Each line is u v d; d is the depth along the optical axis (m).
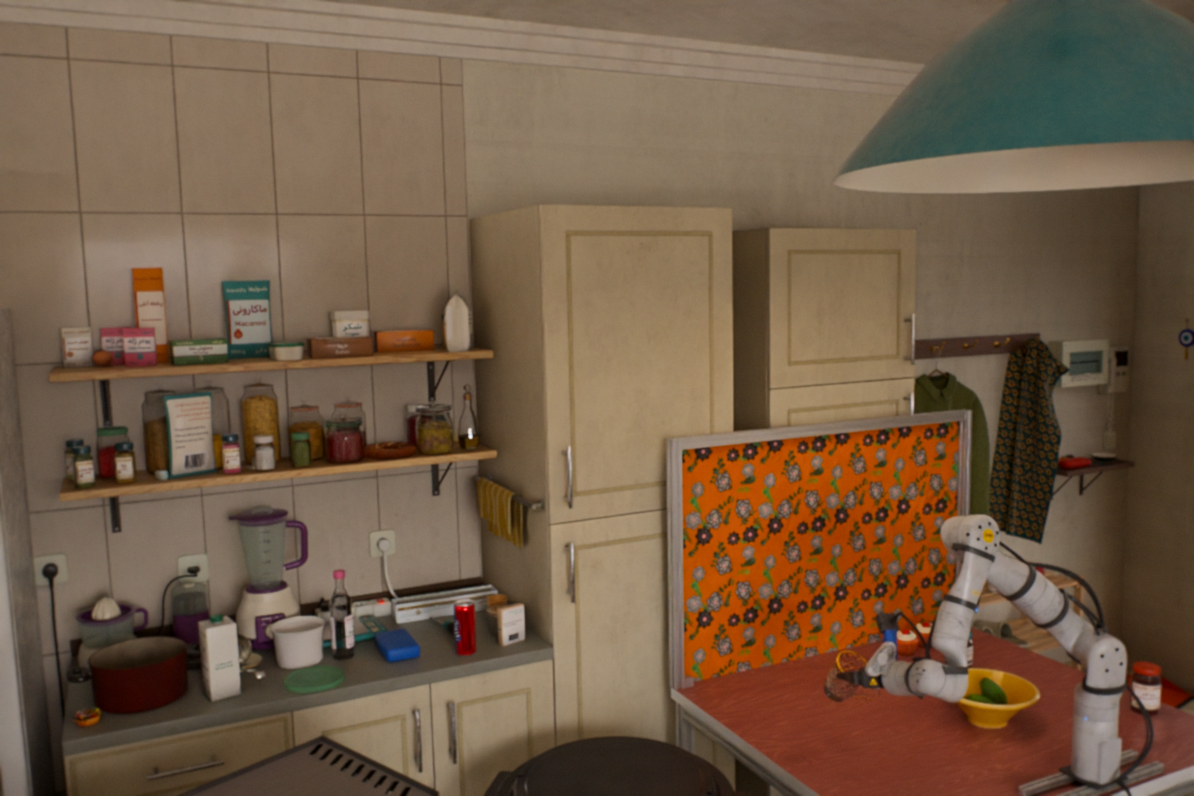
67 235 2.621
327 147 2.897
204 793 1.835
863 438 3.042
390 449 2.853
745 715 2.631
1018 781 2.250
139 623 2.792
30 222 2.579
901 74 3.766
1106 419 4.554
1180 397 4.401
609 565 2.778
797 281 3.091
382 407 3.044
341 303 2.958
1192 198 4.286
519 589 2.932
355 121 2.925
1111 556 4.665
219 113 2.758
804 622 3.014
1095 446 4.538
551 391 2.647
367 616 2.936
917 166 0.880
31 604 2.473
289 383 2.914
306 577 2.990
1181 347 4.381
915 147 0.658
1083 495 4.533
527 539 2.843
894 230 3.246
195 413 2.634
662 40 3.261
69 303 2.638
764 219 3.604
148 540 2.782
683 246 2.785
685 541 2.803
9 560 2.109
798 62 3.551
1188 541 4.414
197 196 2.753
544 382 2.651
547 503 2.696
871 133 0.735
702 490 2.811
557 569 2.706
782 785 2.376
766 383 3.100
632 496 2.789
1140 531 4.624
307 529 2.978
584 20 3.046
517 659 2.668
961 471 3.216
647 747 2.474
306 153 2.872
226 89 2.760
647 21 3.073
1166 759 2.333
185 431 2.611
